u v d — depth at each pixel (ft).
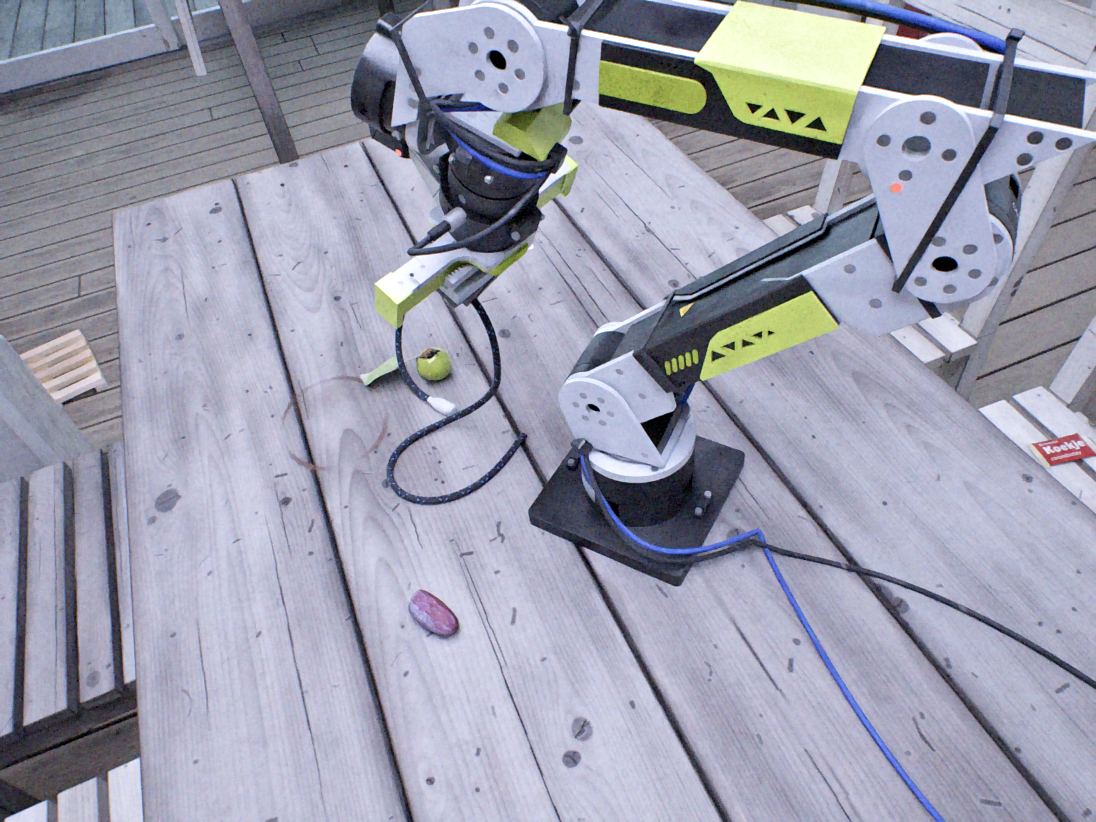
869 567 2.028
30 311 7.511
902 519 2.114
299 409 2.643
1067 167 3.271
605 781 1.748
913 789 1.662
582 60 1.282
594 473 2.039
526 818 1.714
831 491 2.197
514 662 1.958
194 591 2.192
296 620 2.097
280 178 3.692
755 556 2.091
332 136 9.260
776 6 9.633
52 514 3.744
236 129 9.634
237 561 2.245
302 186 3.622
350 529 2.284
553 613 2.038
